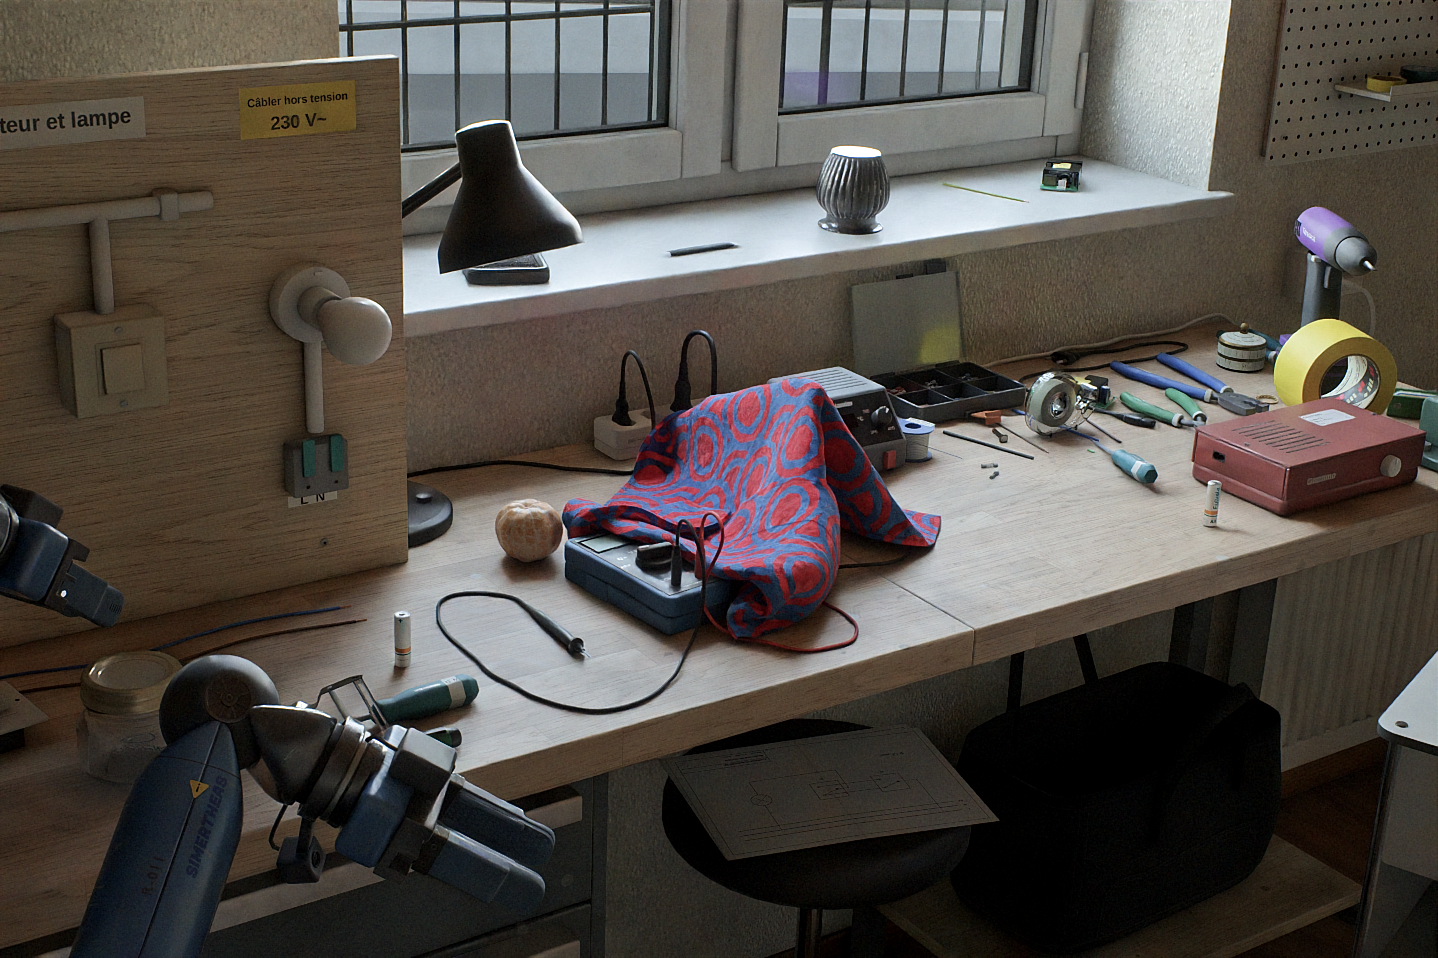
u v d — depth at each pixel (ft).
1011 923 8.767
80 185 5.711
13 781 5.322
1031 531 7.161
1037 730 9.336
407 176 7.973
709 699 5.892
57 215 5.638
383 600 6.437
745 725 5.974
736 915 9.218
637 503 7.235
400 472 6.591
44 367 5.821
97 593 4.848
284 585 6.486
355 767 4.248
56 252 5.734
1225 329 9.547
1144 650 10.244
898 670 6.260
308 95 6.001
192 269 5.975
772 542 6.541
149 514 6.148
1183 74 9.417
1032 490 7.529
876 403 7.624
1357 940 6.195
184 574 6.277
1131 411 8.402
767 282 8.034
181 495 6.186
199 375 6.094
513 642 6.192
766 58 8.742
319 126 6.052
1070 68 9.742
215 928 5.177
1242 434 7.576
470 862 4.267
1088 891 8.583
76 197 5.715
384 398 6.471
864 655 6.196
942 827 6.916
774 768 7.247
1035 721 9.306
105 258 5.752
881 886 6.736
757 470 6.975
